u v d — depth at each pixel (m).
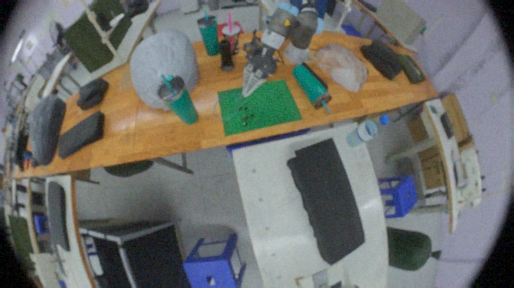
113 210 0.994
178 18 2.215
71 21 1.118
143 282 0.360
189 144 0.529
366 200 0.456
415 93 0.710
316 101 0.542
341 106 0.613
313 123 0.575
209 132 0.549
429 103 0.694
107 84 0.606
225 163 1.256
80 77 1.733
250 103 0.595
